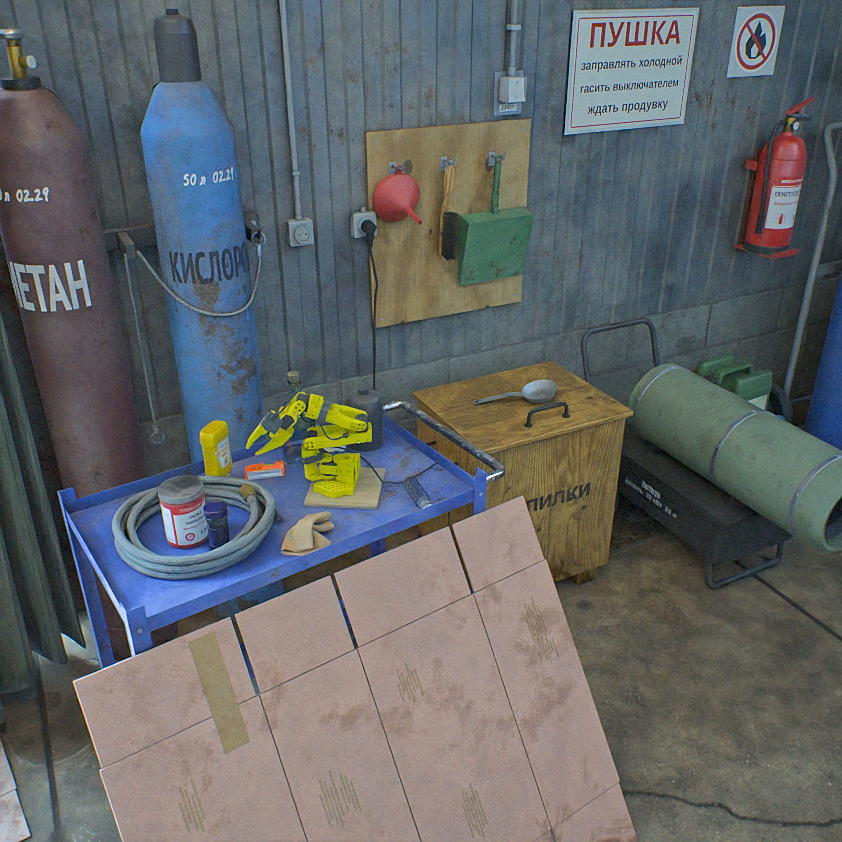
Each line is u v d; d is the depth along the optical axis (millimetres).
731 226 3210
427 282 2670
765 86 2985
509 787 1747
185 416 2273
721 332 3427
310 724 1568
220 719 1491
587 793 1838
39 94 1770
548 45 2540
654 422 2765
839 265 3261
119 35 2013
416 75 2391
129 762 1409
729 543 2567
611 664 2391
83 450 2086
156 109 1892
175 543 1653
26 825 1935
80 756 2114
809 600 2634
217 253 2023
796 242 3409
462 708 1725
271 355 2553
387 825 1607
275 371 2582
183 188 1934
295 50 2212
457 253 2675
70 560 2514
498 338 2924
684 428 2650
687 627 2526
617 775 1884
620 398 3320
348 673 1620
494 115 2544
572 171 2771
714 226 3170
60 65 1984
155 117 1893
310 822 1538
